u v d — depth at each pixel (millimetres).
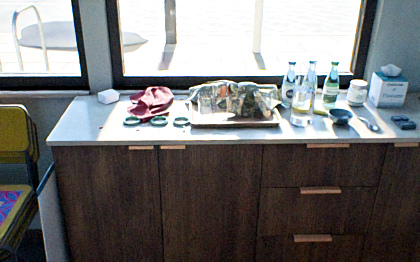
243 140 1508
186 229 1717
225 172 1595
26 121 1747
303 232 1745
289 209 1687
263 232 1737
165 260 1791
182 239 1740
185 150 1544
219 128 1581
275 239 1757
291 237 1755
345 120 1579
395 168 1612
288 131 1562
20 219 1670
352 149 1566
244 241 1757
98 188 1609
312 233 1749
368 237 1769
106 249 1752
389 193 1666
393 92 1735
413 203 1693
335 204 1683
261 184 1626
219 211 1680
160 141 1499
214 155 1558
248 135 1531
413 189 1661
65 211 1654
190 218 1691
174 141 1500
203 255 1785
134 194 1628
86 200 1633
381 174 1623
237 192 1639
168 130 1563
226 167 1584
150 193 1628
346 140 1522
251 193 1644
